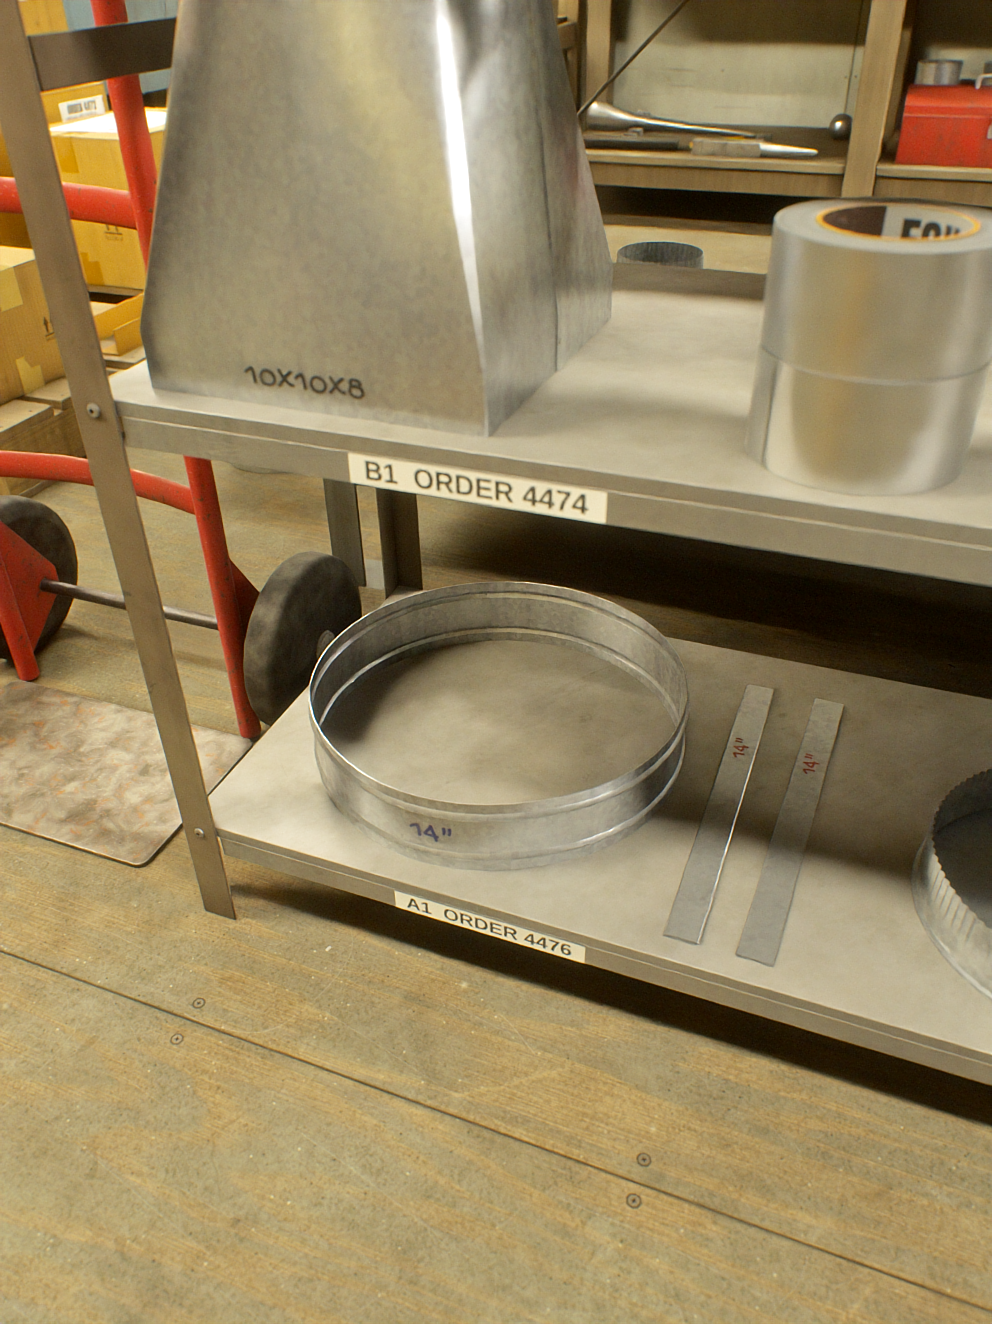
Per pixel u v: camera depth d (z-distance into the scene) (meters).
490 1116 0.839
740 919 0.845
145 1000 0.938
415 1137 0.826
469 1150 0.817
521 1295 0.730
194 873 1.063
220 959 0.973
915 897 0.856
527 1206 0.780
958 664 1.330
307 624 1.157
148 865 1.073
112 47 0.686
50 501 1.767
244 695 1.194
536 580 1.521
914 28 3.272
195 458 1.026
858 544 0.571
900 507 0.559
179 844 1.097
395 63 0.572
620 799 0.890
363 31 0.568
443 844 0.884
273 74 0.591
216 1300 0.731
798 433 0.571
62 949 0.987
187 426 0.703
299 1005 0.930
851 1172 0.796
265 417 0.681
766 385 0.582
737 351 0.765
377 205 0.605
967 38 3.236
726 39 3.475
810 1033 0.896
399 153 0.590
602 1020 0.911
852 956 0.813
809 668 1.124
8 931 1.006
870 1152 0.808
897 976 0.797
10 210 0.988
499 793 0.973
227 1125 0.838
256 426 0.681
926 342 0.524
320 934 0.995
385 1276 0.742
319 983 0.949
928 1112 0.834
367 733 1.050
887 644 1.369
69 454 1.843
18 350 1.787
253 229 0.640
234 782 0.994
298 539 1.638
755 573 1.524
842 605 1.449
